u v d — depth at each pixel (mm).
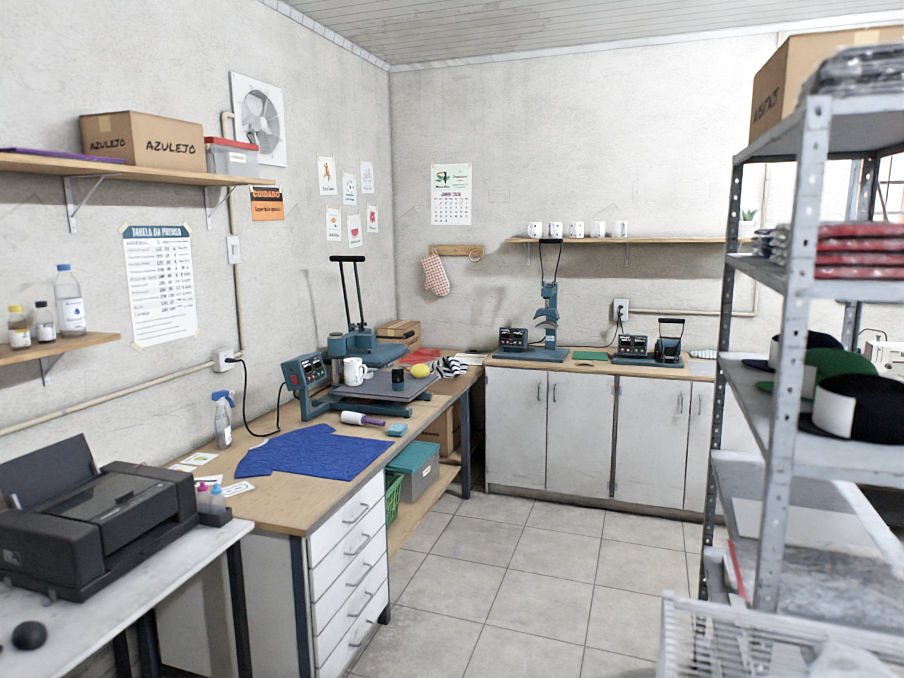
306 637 1765
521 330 3368
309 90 2900
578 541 2922
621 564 2723
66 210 1727
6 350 1482
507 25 2964
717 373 1900
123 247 1921
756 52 3064
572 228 3377
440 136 3707
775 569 1070
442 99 3658
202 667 1951
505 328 3399
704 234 3312
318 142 3001
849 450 1077
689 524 3069
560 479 3249
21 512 1413
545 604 2447
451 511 3241
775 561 1067
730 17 2891
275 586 1773
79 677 1847
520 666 2110
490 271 3768
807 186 939
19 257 1605
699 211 3298
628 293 3511
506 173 3614
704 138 3220
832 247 1016
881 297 936
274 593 1779
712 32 3085
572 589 2544
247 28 2442
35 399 1668
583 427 3148
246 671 1741
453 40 3199
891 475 980
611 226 3470
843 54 1007
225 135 2324
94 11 1780
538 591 2534
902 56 956
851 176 3064
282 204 2733
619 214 3442
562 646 2206
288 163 2764
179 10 2093
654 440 3035
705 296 3372
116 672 1980
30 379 1651
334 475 2006
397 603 2467
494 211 3684
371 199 3601
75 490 1527
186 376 2215
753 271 1319
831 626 1019
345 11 2735
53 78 1670
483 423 3990
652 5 2713
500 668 2102
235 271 2431
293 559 1723
